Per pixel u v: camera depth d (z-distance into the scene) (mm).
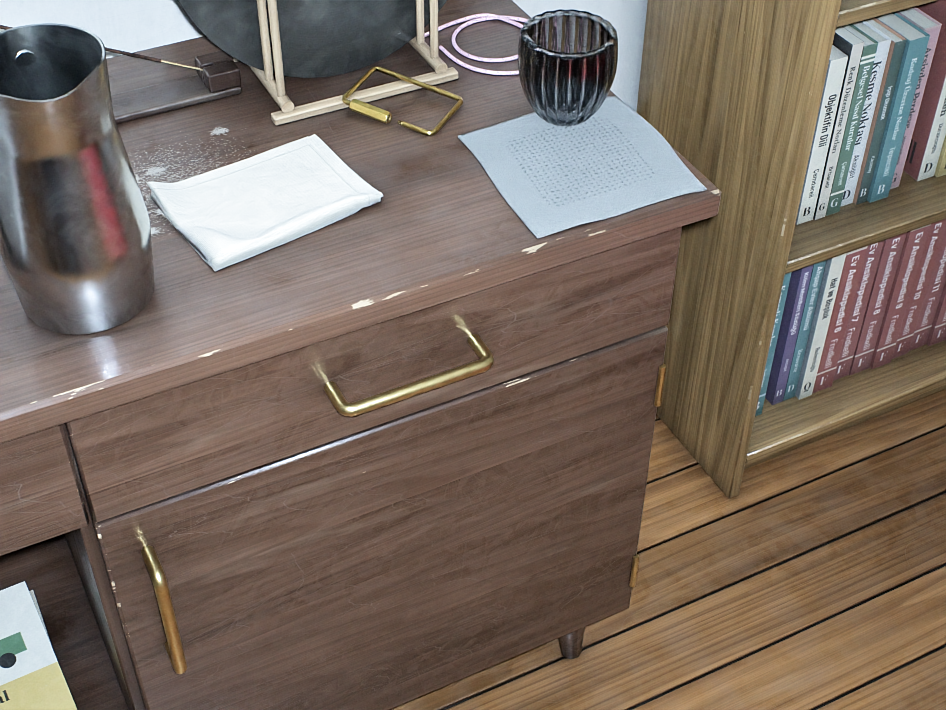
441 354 1108
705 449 1835
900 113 1570
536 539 1338
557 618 1450
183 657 1138
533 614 1423
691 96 1598
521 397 1190
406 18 1247
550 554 1367
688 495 1824
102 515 1042
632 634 1654
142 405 992
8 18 1284
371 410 1056
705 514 1799
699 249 1689
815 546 1761
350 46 1235
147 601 1128
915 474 1855
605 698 1586
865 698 1589
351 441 1123
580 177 1123
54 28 909
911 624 1668
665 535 1772
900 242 1744
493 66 1258
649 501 1815
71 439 983
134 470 1029
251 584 1177
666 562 1738
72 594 1497
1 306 998
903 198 1657
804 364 1813
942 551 1755
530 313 1127
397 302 1020
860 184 1627
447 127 1181
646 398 1278
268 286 1017
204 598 1160
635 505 1384
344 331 1013
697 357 1777
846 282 1733
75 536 1225
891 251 1748
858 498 1822
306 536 1171
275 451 1088
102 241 925
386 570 1255
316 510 1156
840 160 1575
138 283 973
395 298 1016
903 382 1878
